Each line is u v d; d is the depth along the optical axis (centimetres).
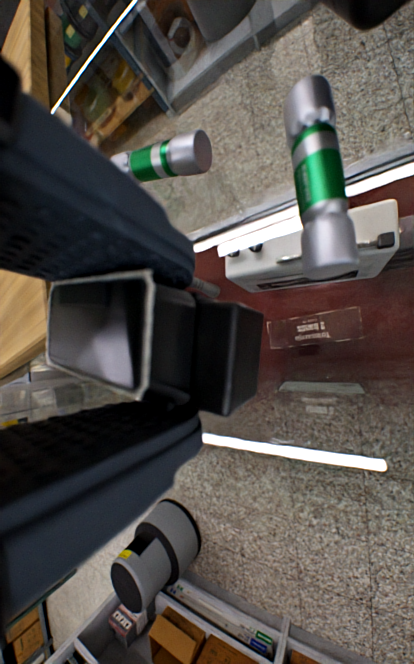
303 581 90.8
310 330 40.4
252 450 104.7
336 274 5.6
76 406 194.6
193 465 123.6
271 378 100.3
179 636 89.9
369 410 80.1
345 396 84.5
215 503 115.6
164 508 124.2
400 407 75.2
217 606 103.3
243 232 59.6
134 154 8.6
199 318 5.4
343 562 82.9
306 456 91.7
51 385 51.4
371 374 80.0
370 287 44.2
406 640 70.4
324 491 87.6
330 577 85.2
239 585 107.3
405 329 41.0
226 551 111.6
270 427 100.2
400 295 41.5
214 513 115.8
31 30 16.2
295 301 52.1
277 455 98.3
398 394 75.6
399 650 71.3
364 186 44.7
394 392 76.2
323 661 76.7
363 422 81.1
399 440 75.0
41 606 242.1
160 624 95.2
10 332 15.2
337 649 80.9
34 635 230.7
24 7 17.1
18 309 14.3
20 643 217.8
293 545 93.6
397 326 41.7
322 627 85.9
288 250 21.3
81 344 5.0
